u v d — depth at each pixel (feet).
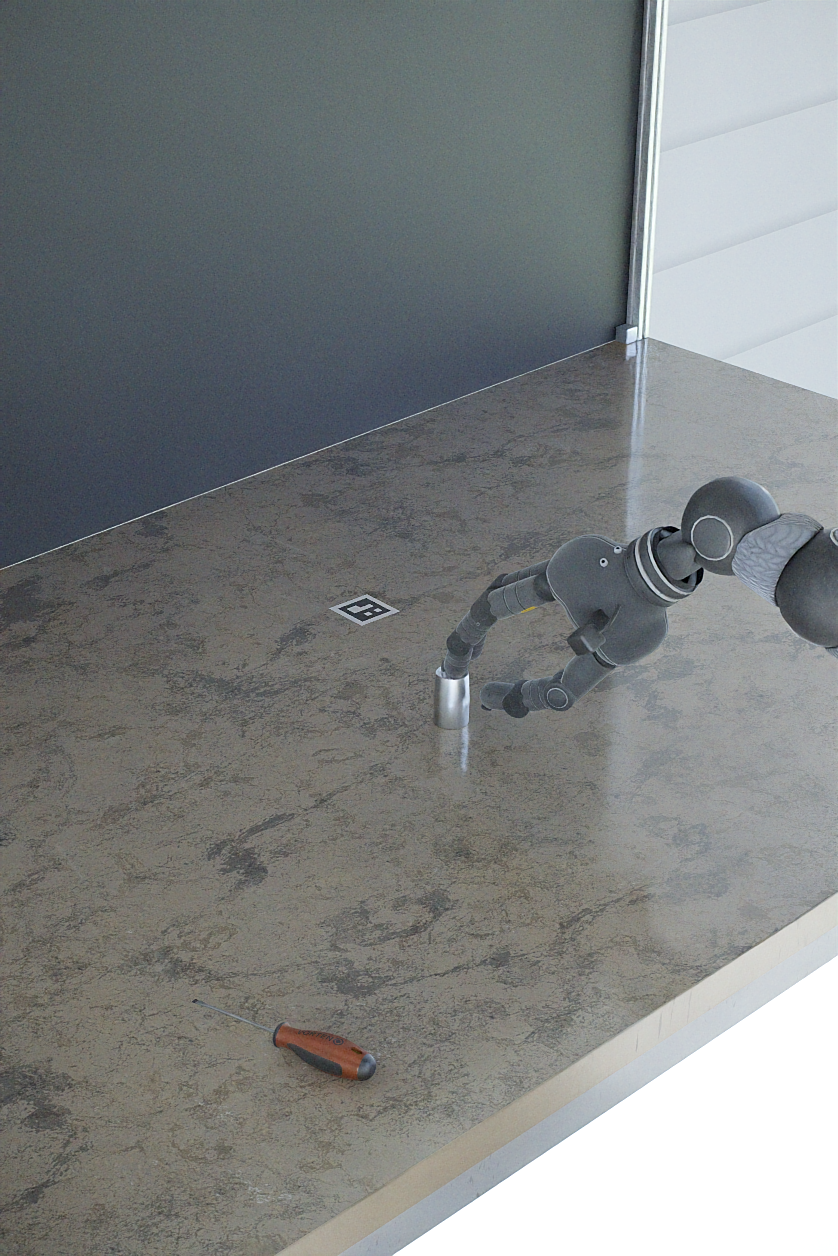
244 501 8.446
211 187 8.065
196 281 8.152
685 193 10.082
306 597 7.815
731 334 10.635
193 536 8.193
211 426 8.417
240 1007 5.897
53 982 5.971
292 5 8.061
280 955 6.089
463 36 8.684
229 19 7.887
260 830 6.596
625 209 9.650
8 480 7.850
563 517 8.381
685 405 9.284
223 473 8.532
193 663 7.414
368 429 8.993
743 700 7.278
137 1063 5.698
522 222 9.234
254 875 6.403
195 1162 5.393
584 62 9.193
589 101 9.286
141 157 7.812
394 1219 5.473
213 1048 5.754
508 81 8.927
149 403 8.178
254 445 8.597
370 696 7.256
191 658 7.441
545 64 9.041
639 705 7.239
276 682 7.320
